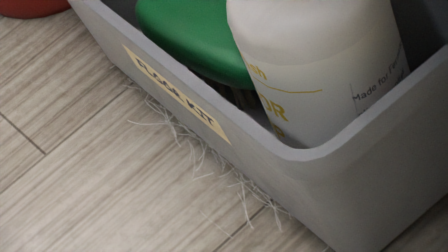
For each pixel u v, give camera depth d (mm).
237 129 526
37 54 794
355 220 545
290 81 520
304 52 503
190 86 553
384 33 520
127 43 603
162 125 701
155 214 652
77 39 790
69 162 707
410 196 563
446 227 577
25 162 721
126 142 701
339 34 500
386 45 524
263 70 525
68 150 715
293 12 502
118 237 650
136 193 669
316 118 536
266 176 589
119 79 745
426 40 573
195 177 661
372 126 498
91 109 734
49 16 820
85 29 795
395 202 557
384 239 570
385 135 520
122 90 736
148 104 718
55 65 778
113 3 751
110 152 700
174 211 648
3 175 720
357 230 552
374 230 559
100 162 697
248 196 637
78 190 687
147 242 639
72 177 697
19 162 723
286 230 611
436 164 562
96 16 624
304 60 507
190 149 678
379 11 512
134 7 762
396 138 527
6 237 681
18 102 765
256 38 511
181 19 684
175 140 688
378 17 513
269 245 608
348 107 530
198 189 654
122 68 732
